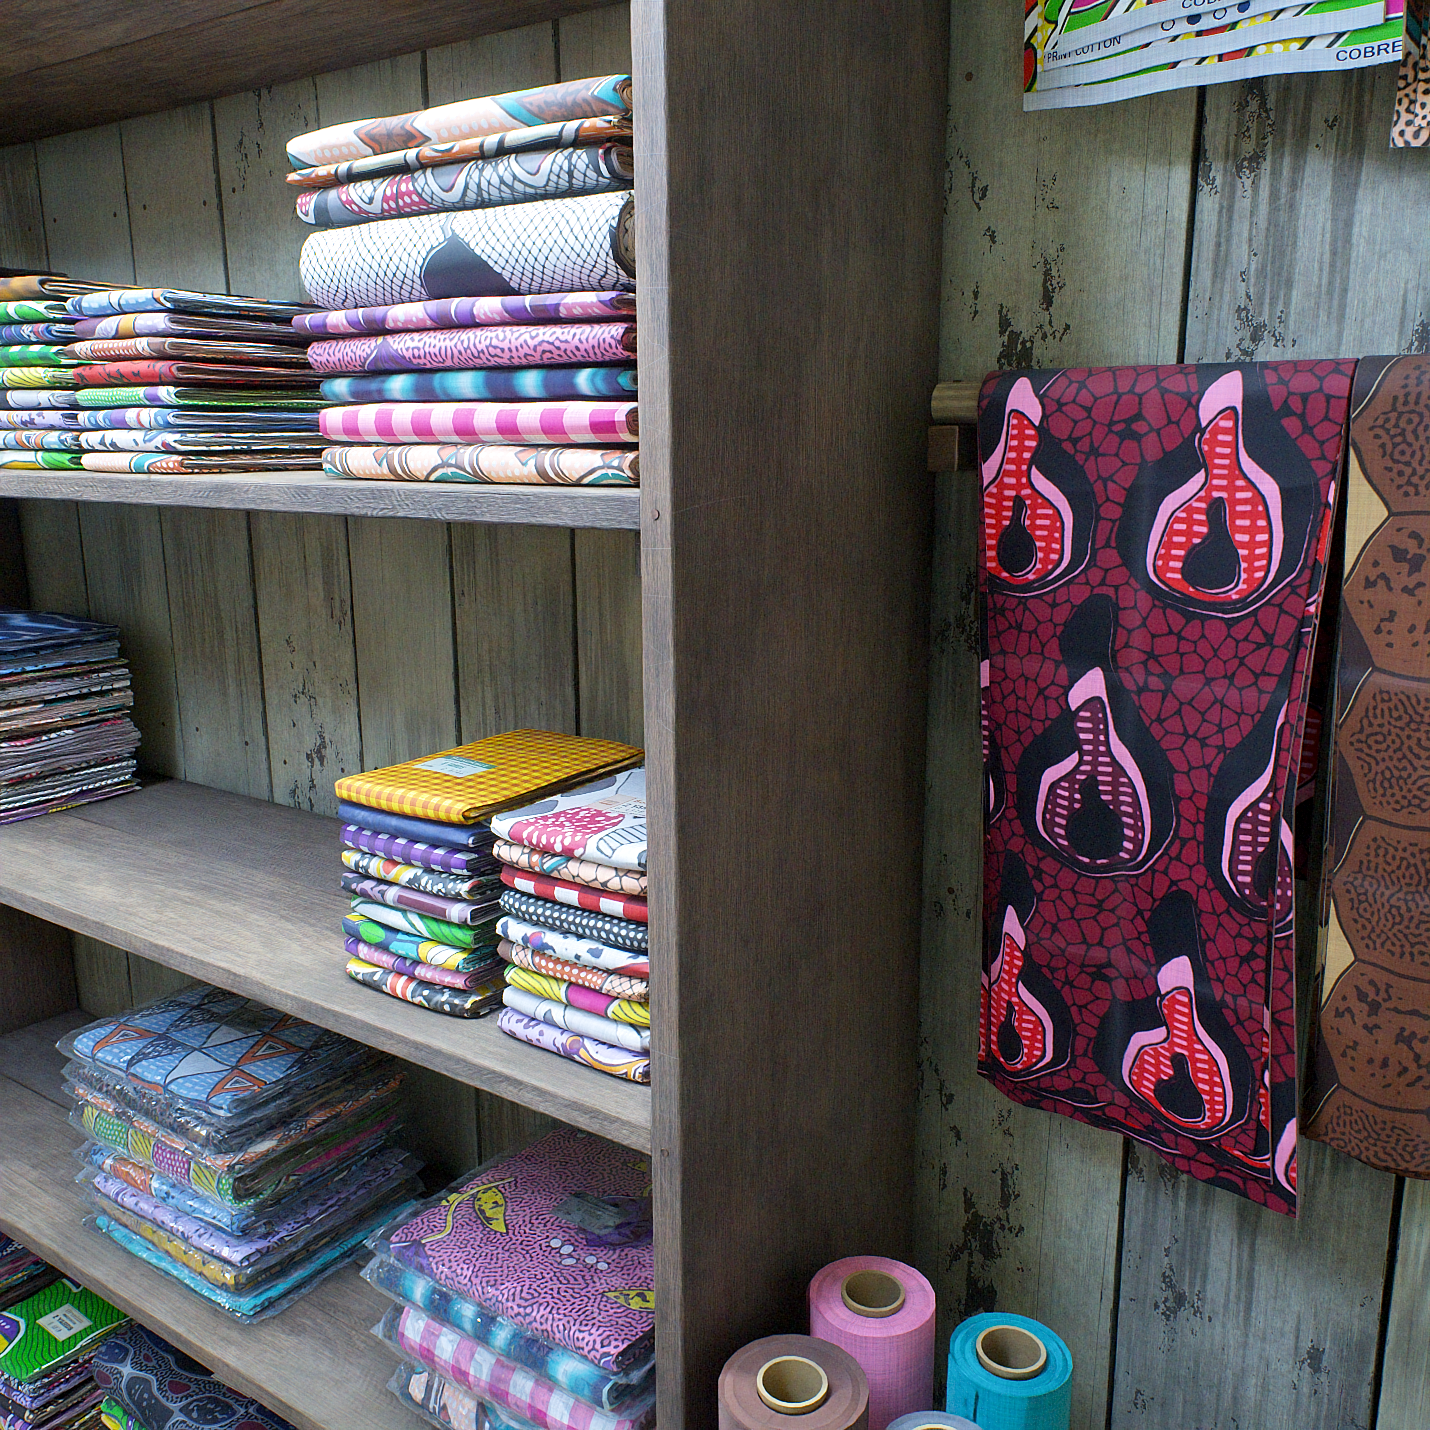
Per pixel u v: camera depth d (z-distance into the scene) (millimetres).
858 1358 858
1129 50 773
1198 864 796
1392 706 730
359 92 1242
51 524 1699
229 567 1496
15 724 1421
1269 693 755
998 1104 1042
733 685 779
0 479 1116
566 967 885
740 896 814
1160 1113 853
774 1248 907
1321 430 721
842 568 870
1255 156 812
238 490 931
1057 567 823
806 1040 909
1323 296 805
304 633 1443
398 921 977
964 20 902
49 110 1403
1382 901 754
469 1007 957
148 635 1618
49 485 1073
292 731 1488
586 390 788
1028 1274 1055
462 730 1324
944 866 1031
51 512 1694
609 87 735
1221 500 756
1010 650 857
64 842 1374
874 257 855
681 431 707
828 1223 971
